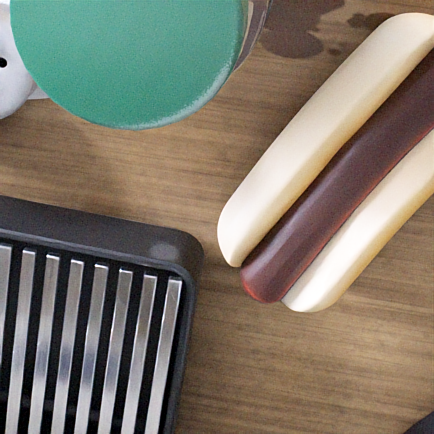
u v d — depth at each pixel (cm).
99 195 45.7
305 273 41.4
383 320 45.9
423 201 40.1
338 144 39.8
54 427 44.6
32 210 44.1
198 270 42.8
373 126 39.0
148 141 44.6
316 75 42.5
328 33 41.9
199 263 43.3
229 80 43.1
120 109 28.0
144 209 45.7
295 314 46.4
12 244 42.3
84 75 27.8
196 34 27.0
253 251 41.3
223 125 43.8
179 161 44.7
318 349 46.8
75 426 44.4
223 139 44.0
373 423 47.7
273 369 47.5
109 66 27.6
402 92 38.3
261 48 42.5
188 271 41.7
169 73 27.5
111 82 27.8
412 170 39.4
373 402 47.3
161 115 27.9
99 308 42.3
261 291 40.6
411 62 37.5
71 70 27.8
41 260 45.9
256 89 43.1
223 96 43.4
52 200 46.1
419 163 39.2
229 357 47.6
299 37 42.0
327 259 40.8
